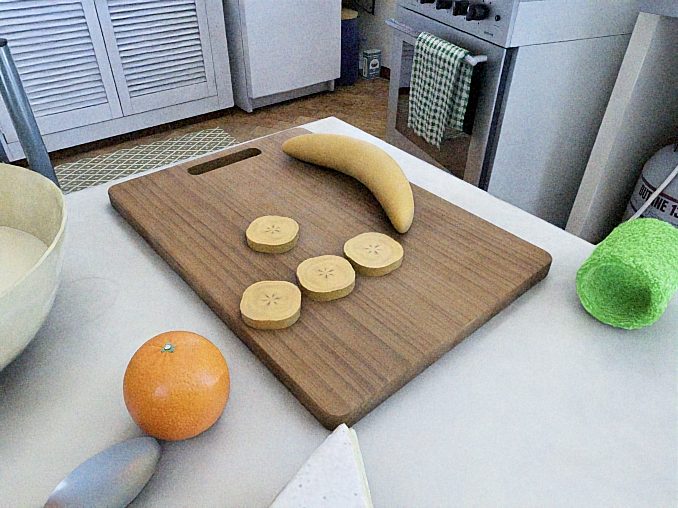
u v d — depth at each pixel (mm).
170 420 272
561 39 1348
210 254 419
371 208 481
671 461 295
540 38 1318
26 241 377
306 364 326
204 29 2402
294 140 540
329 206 482
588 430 311
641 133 1493
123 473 280
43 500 271
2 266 352
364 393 308
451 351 361
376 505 272
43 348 357
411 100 1641
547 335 375
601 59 1447
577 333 377
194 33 2392
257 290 370
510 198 1629
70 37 2068
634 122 1415
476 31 1376
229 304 370
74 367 344
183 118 2555
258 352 345
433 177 570
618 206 1689
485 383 338
